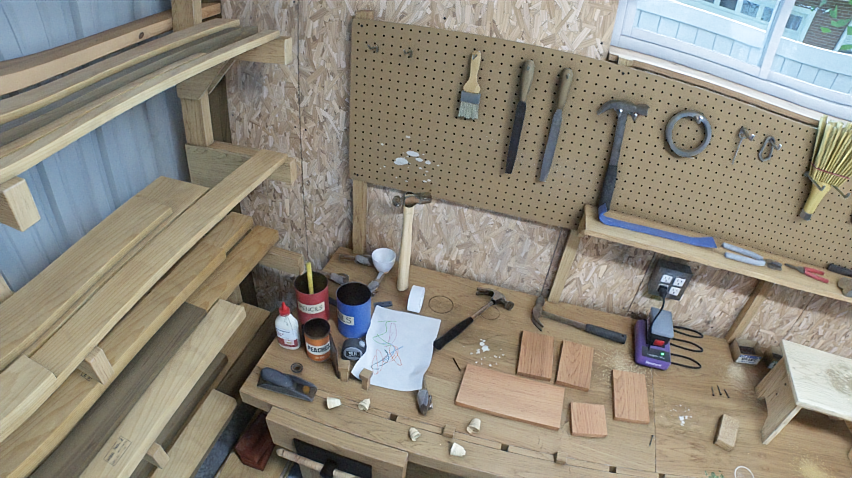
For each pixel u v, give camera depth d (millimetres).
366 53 1271
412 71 1266
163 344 1106
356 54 1281
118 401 938
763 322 1413
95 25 1018
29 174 939
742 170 1129
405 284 1557
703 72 1147
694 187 1206
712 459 1078
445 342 1380
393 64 1269
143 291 838
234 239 1489
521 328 1475
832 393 995
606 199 1270
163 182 1147
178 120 1495
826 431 1139
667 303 1494
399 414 1184
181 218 1026
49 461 778
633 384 1287
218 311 1253
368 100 1352
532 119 1248
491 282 1657
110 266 858
